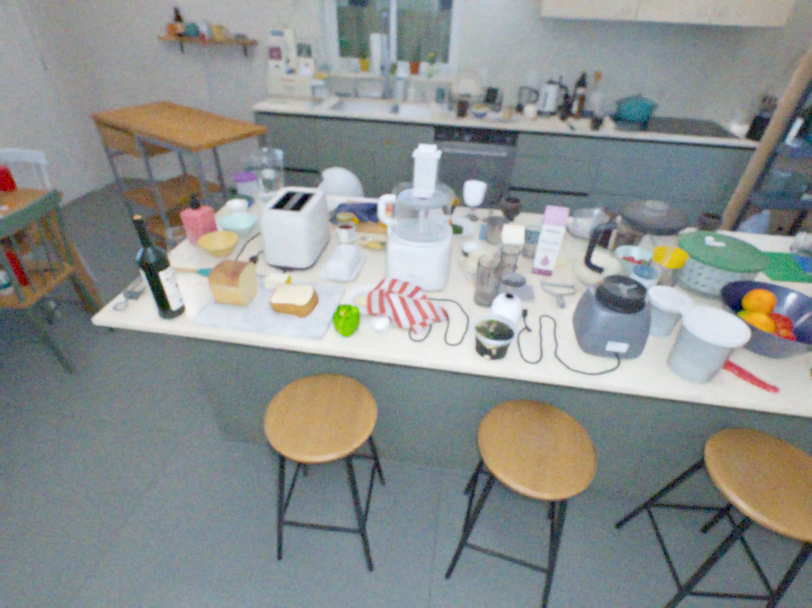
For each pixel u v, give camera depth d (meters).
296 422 1.302
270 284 1.347
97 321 1.233
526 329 1.256
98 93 4.002
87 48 3.780
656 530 1.505
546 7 2.840
